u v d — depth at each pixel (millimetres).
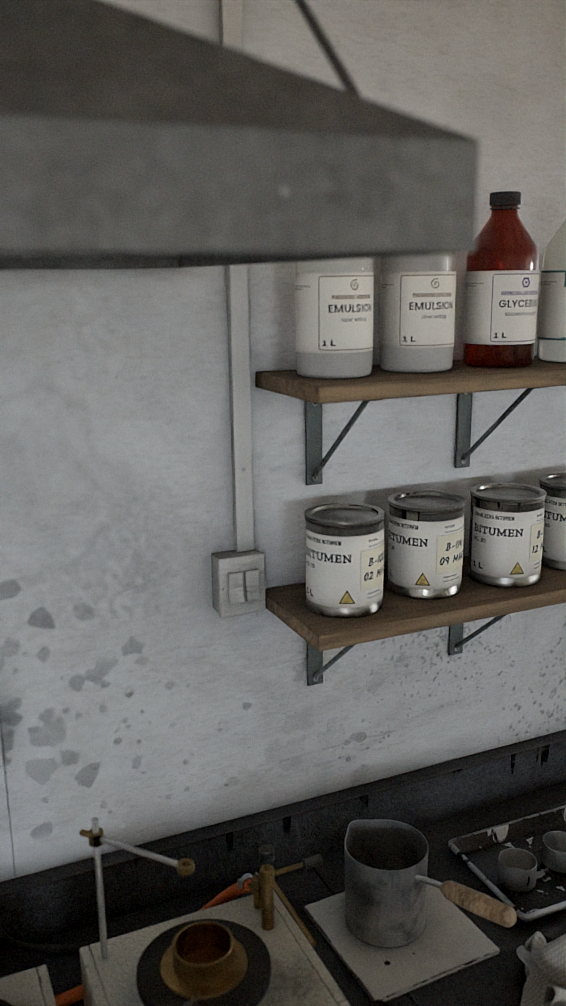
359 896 1218
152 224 502
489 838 1454
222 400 1224
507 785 1568
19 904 1229
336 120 542
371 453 1341
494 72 1287
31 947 1211
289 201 533
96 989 1025
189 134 500
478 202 1323
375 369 1240
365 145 545
